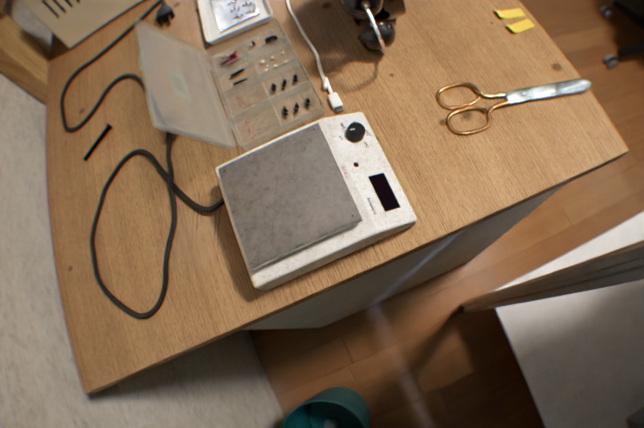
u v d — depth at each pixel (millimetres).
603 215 1100
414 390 1019
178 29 414
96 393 386
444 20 398
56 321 366
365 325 1059
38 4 323
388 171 336
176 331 335
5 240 317
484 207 349
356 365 1038
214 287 343
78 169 378
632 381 783
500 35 391
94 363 330
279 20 406
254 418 825
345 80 383
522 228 1100
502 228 655
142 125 384
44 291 362
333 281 340
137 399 463
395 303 1069
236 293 341
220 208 358
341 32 397
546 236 1092
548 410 781
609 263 311
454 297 1067
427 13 401
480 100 373
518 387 1008
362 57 388
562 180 353
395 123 370
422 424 999
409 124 369
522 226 1101
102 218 363
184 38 409
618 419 766
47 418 290
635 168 1129
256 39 401
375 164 334
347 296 602
